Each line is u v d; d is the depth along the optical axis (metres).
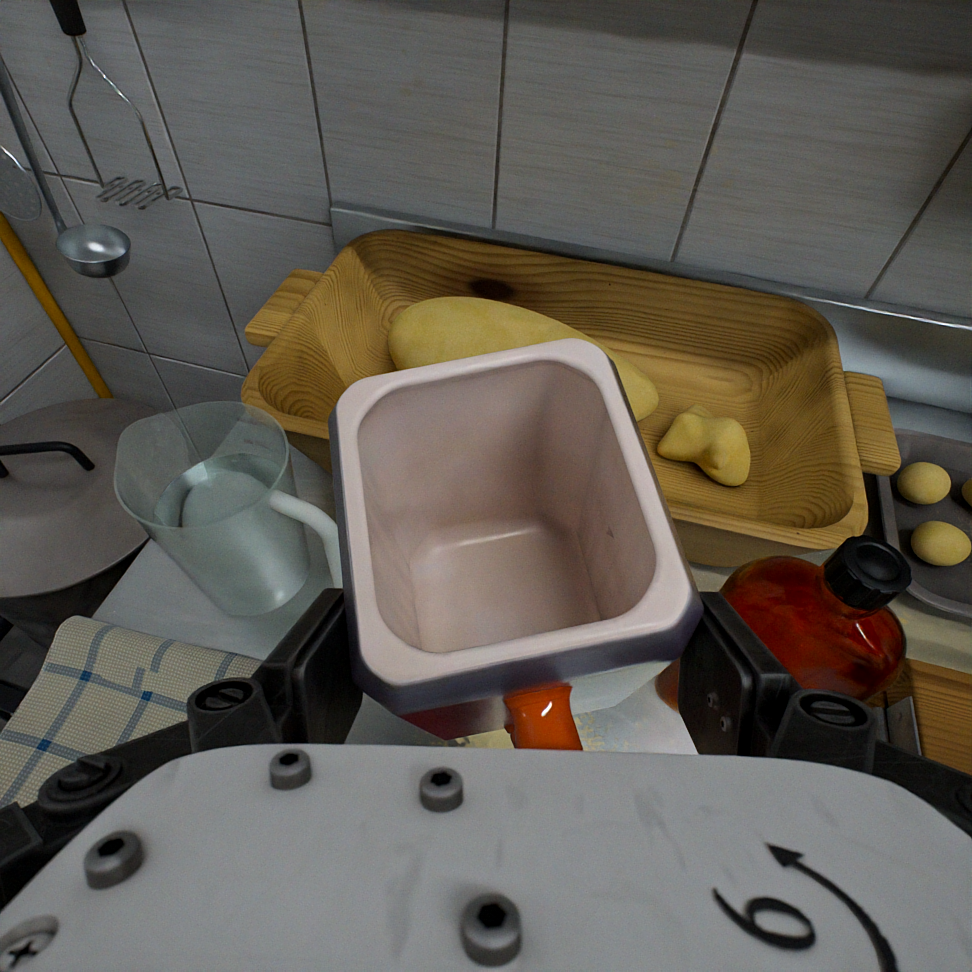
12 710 0.846
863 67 0.472
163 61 0.630
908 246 0.560
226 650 0.458
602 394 0.138
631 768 0.070
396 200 0.676
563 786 0.066
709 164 0.556
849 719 0.090
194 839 0.059
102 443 0.748
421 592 0.228
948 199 0.522
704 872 0.053
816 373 0.540
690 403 0.617
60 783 0.087
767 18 0.466
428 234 0.640
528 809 0.061
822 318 0.569
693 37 0.489
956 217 0.531
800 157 0.531
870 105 0.489
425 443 0.176
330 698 0.122
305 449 0.500
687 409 0.566
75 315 1.001
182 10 0.586
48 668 0.436
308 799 0.064
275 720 0.102
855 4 0.446
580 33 0.508
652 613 0.114
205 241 0.801
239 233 0.773
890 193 0.532
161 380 1.074
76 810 0.083
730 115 0.522
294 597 0.488
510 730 0.187
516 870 0.053
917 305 0.598
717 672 0.114
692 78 0.510
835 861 0.054
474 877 0.052
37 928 0.051
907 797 0.065
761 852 0.055
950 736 0.357
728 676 0.108
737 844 0.056
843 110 0.496
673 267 0.624
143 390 1.112
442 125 0.599
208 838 0.059
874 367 0.636
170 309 0.921
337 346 0.595
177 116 0.673
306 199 0.707
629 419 0.134
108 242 0.770
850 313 0.599
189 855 0.057
